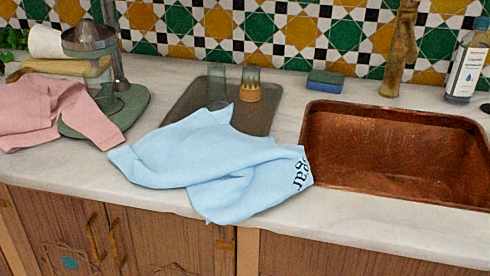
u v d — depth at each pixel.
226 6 1.166
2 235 1.027
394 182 1.110
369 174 1.136
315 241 0.792
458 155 1.052
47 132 0.933
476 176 0.948
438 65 1.120
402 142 1.085
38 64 1.201
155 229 0.888
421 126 1.053
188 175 0.780
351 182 1.107
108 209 0.879
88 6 1.264
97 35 0.877
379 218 0.733
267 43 1.199
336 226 0.716
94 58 0.906
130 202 0.785
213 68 1.236
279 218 0.731
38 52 1.194
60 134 0.939
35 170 0.832
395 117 1.055
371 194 0.783
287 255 0.831
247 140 0.861
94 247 0.901
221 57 1.256
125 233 0.910
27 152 0.881
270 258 0.847
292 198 0.773
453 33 1.069
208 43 1.240
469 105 1.070
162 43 1.275
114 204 0.865
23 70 1.158
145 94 1.048
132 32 1.278
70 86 1.063
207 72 1.213
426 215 0.741
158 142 0.881
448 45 1.087
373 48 1.136
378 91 1.128
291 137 0.940
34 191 0.912
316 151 1.150
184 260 0.923
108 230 0.918
